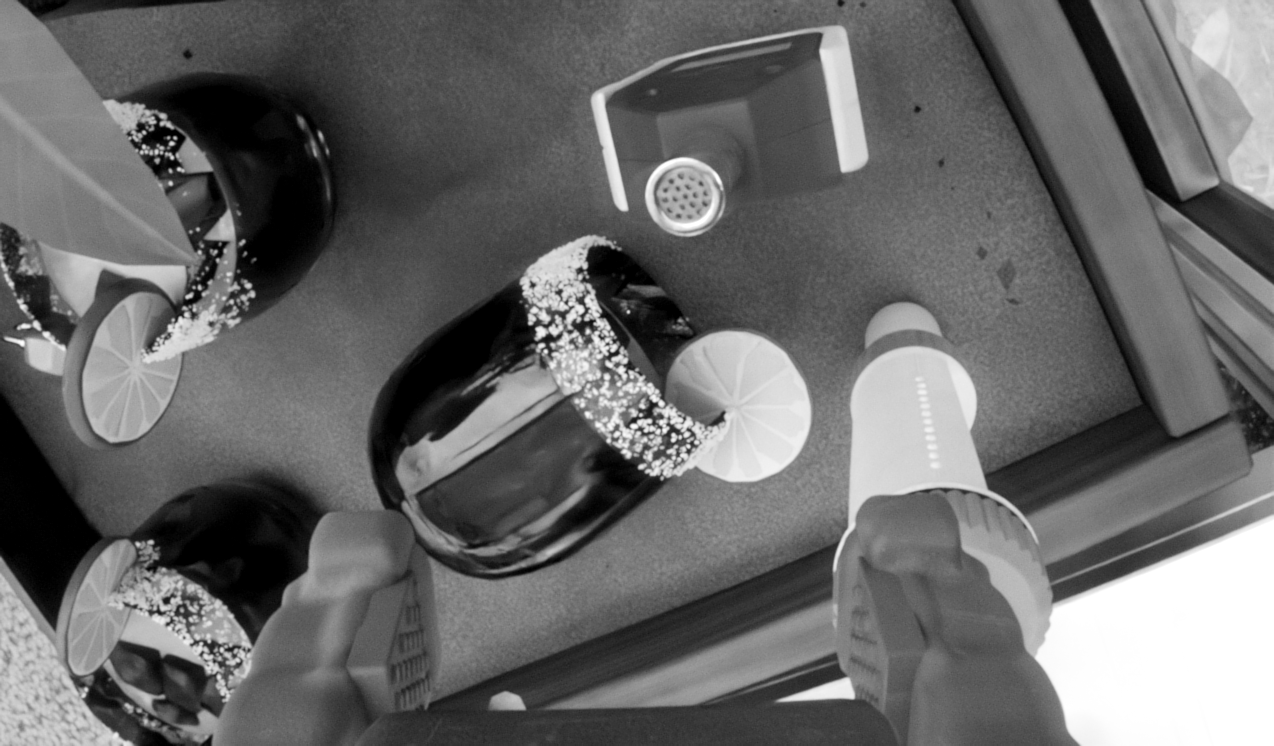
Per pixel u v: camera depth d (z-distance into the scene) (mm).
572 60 349
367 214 383
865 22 326
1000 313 354
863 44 329
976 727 114
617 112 217
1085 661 401
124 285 282
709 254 362
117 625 347
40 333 393
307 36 361
